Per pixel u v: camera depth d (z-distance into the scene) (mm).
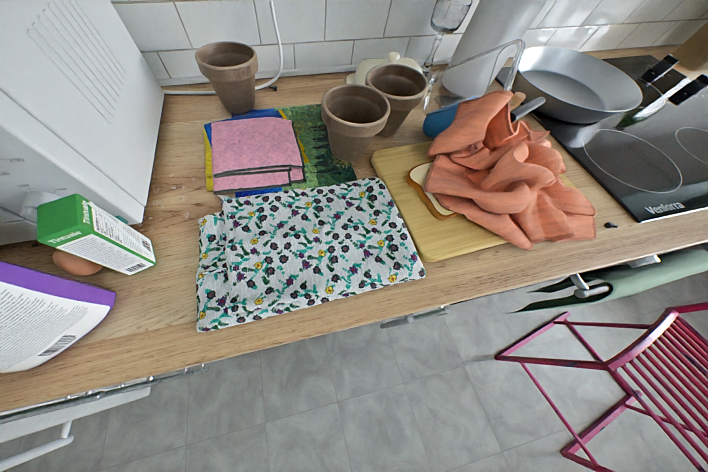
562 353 1121
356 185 381
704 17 671
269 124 431
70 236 218
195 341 279
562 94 552
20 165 216
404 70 419
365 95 385
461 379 1052
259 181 388
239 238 332
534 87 487
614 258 357
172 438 914
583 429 983
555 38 629
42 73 223
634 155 464
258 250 321
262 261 318
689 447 969
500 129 345
